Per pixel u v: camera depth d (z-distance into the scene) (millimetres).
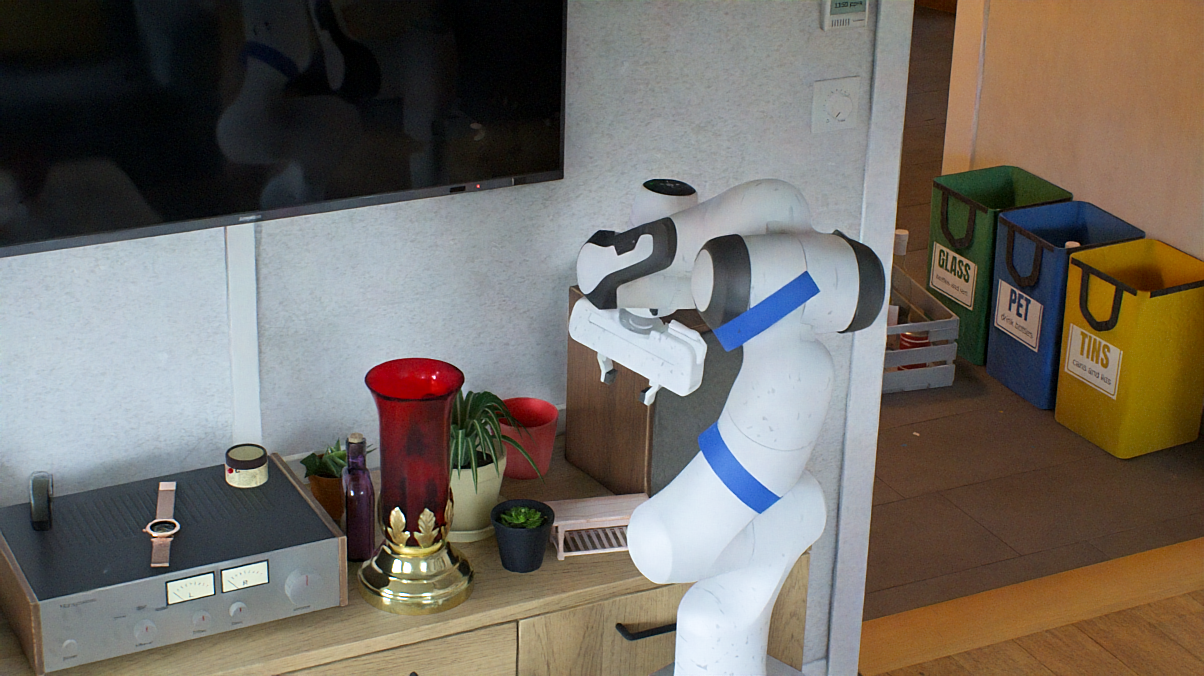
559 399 3476
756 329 2382
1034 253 4984
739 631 2600
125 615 2802
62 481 3139
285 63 2993
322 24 2996
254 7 2943
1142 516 4603
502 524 3070
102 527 2919
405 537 2944
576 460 3358
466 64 3117
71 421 3112
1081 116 5205
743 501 2479
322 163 3072
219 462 3243
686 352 2910
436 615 2961
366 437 3341
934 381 5157
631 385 3181
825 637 3925
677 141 3400
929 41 7879
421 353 3331
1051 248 4918
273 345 3212
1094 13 5104
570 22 3239
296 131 3037
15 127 2856
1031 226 5157
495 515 3080
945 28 8043
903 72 3528
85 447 3136
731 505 2493
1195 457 4865
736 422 2440
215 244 3112
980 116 5570
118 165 2938
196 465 3227
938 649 4083
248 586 2871
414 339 3316
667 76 3349
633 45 3302
